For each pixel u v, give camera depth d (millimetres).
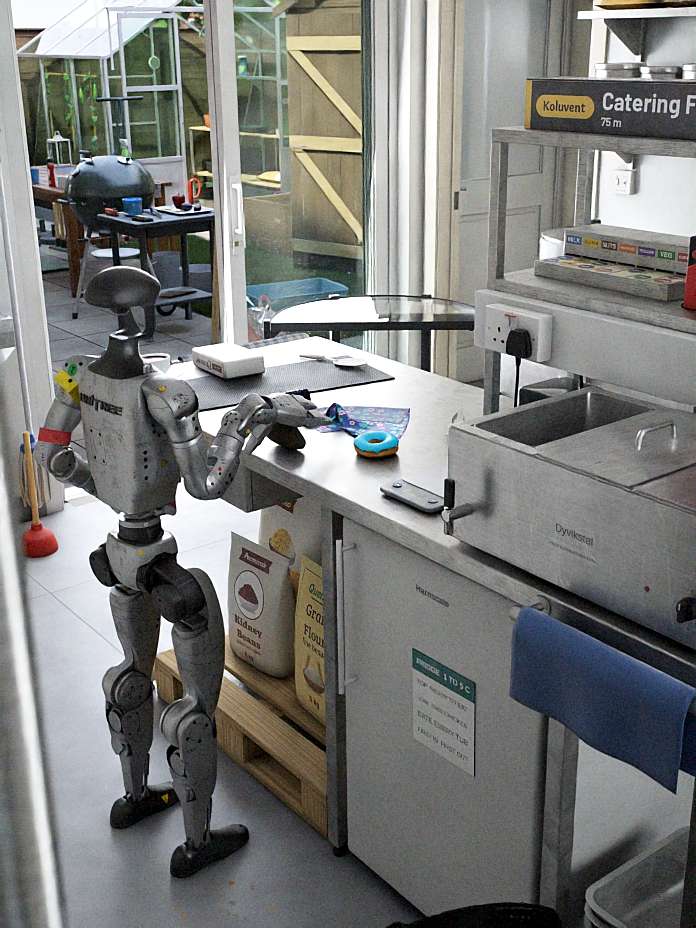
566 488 1738
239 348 3045
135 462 2236
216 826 2701
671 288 2104
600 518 1697
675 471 1709
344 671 2436
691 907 1750
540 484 1780
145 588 2365
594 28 4247
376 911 2436
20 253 4129
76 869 2572
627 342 2058
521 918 1892
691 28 3948
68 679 3326
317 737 2832
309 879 2529
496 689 2011
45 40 11591
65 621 3655
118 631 2582
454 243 5260
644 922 2050
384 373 2971
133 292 2182
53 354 6711
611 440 1829
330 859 2589
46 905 387
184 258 7349
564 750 1900
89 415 2291
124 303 2174
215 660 2426
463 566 1951
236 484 2521
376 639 2274
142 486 2258
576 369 2169
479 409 2691
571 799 1951
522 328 2207
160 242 8445
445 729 2154
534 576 1865
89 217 7317
